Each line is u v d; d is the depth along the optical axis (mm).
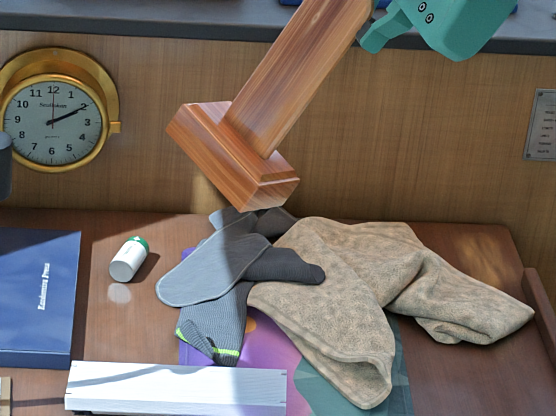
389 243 1668
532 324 1602
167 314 1559
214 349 1510
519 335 1583
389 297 1578
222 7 1653
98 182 1703
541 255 1798
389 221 1749
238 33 1625
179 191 1717
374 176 1728
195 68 1646
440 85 1679
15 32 1609
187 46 1632
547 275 1812
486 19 1179
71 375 1427
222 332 1532
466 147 1719
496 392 1499
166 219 1710
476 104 1694
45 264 1582
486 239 1735
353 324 1529
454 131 1708
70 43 1620
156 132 1679
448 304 1561
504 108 1699
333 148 1706
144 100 1659
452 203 1753
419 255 1587
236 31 1624
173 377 1429
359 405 1452
